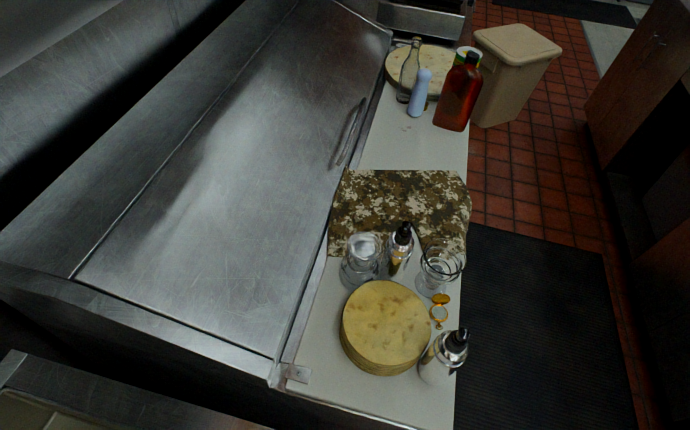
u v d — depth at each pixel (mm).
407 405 587
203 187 692
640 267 1691
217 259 632
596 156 2438
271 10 1113
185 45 985
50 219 589
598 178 2324
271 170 778
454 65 983
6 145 595
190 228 641
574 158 2430
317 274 741
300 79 972
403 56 1232
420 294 712
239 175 739
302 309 692
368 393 594
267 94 892
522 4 3981
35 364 628
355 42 1180
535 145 2487
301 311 690
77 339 687
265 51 974
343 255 750
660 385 1531
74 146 721
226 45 966
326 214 777
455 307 700
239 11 1093
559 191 2225
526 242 1953
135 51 818
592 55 3366
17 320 688
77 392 606
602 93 2393
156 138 724
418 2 1332
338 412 610
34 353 743
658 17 1999
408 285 722
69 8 341
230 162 746
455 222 820
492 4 3946
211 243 642
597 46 3492
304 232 731
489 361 1544
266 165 779
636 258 1789
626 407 1468
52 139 672
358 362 605
